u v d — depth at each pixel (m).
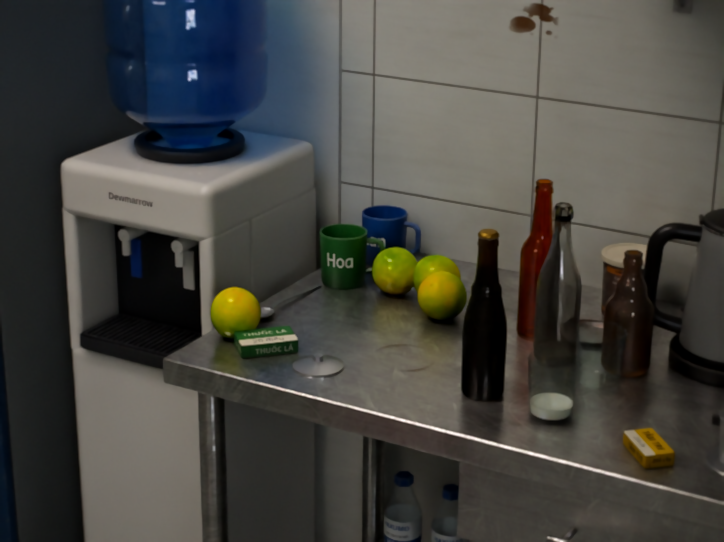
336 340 2.245
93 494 2.689
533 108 2.424
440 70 2.487
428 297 2.287
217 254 2.404
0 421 2.619
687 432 1.969
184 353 2.195
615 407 2.038
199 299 2.569
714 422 1.889
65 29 2.577
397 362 2.171
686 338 2.140
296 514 2.796
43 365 2.689
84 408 2.634
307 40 2.601
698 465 1.883
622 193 2.391
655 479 1.848
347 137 2.618
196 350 2.206
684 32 2.261
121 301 2.661
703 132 2.294
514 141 2.459
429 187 2.565
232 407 2.528
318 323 2.306
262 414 2.620
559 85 2.389
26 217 2.577
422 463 2.754
